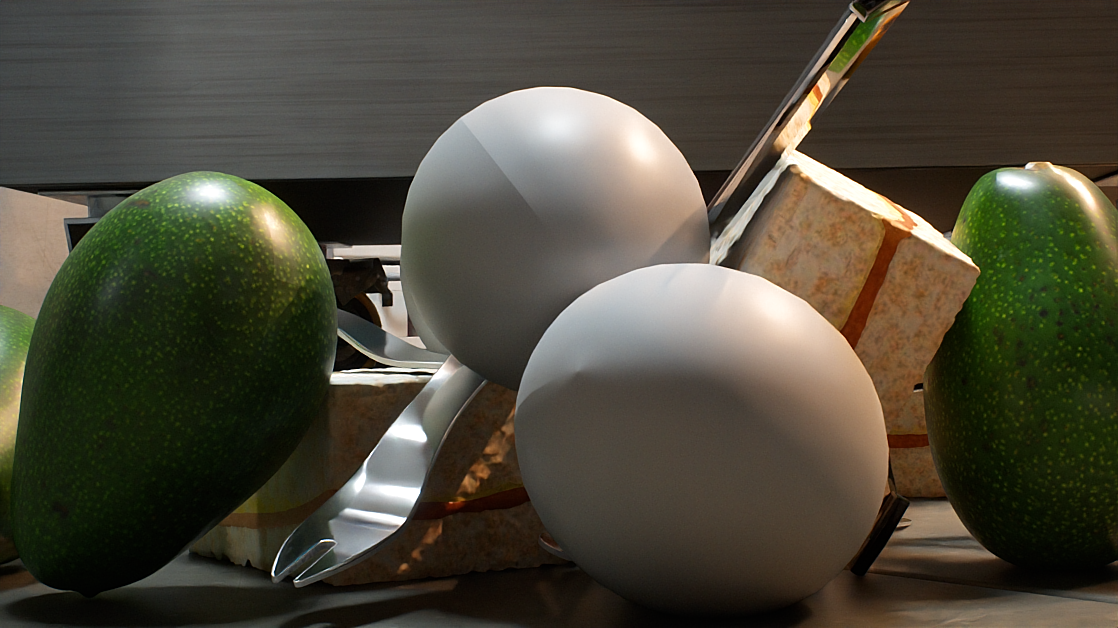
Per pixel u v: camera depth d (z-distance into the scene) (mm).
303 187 1204
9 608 349
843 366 316
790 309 317
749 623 318
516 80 1140
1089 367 363
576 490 305
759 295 315
